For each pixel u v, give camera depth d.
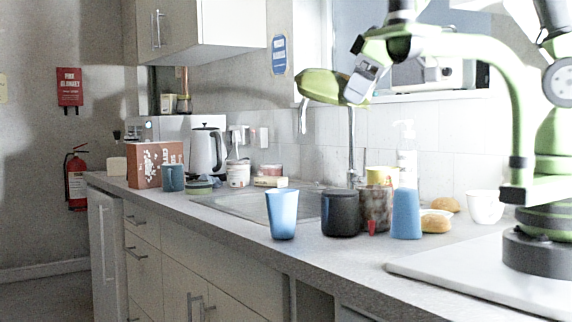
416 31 0.518
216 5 2.077
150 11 2.531
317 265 0.893
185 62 2.705
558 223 0.742
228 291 1.309
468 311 0.669
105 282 2.213
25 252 3.904
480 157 1.318
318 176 1.937
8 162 3.803
